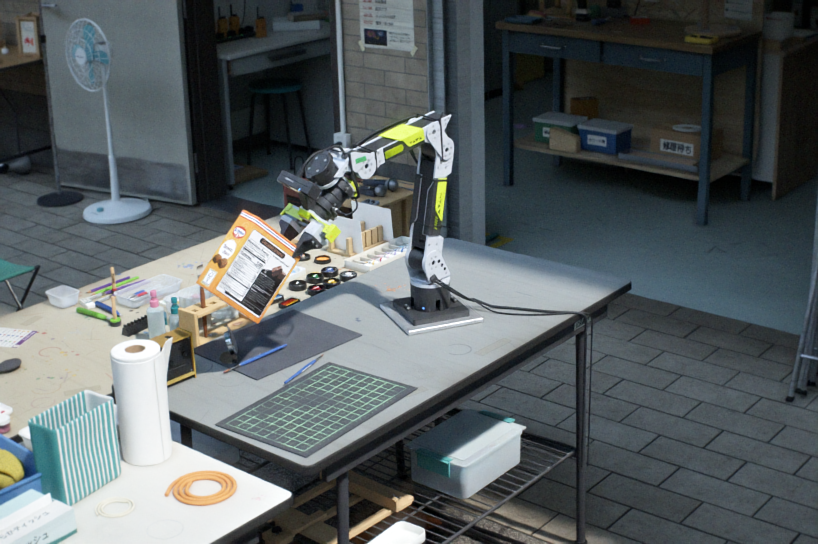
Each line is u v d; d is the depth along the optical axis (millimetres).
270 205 6418
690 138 6117
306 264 3526
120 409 2437
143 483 2403
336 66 5603
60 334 3101
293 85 6966
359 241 3548
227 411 2597
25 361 2951
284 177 2706
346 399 2630
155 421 2445
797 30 6518
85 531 2241
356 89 5560
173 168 6410
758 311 4946
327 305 3129
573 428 4081
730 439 3969
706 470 3792
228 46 6644
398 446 3755
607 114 6708
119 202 6330
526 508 3627
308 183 2642
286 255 2681
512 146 6565
